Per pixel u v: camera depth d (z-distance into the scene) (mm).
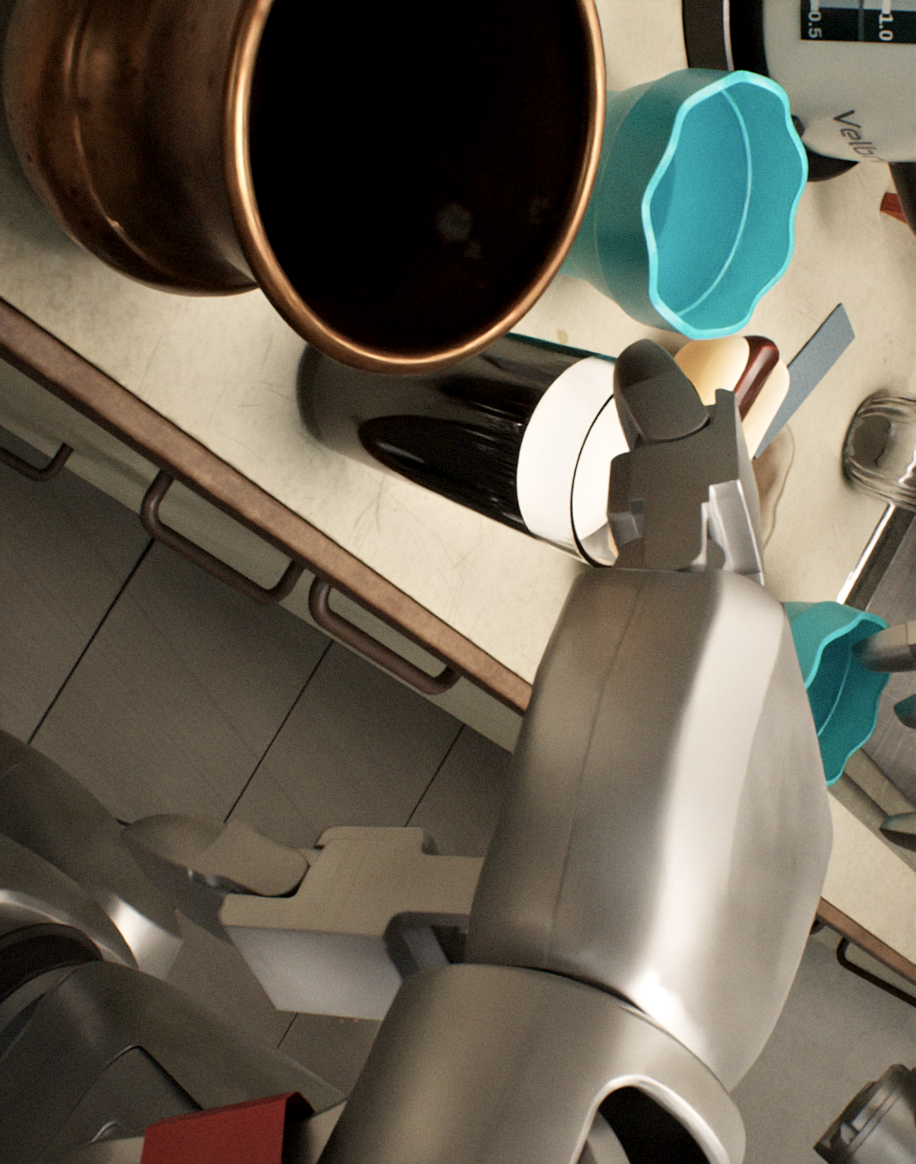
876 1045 2537
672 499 260
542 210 368
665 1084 189
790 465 753
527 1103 181
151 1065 506
